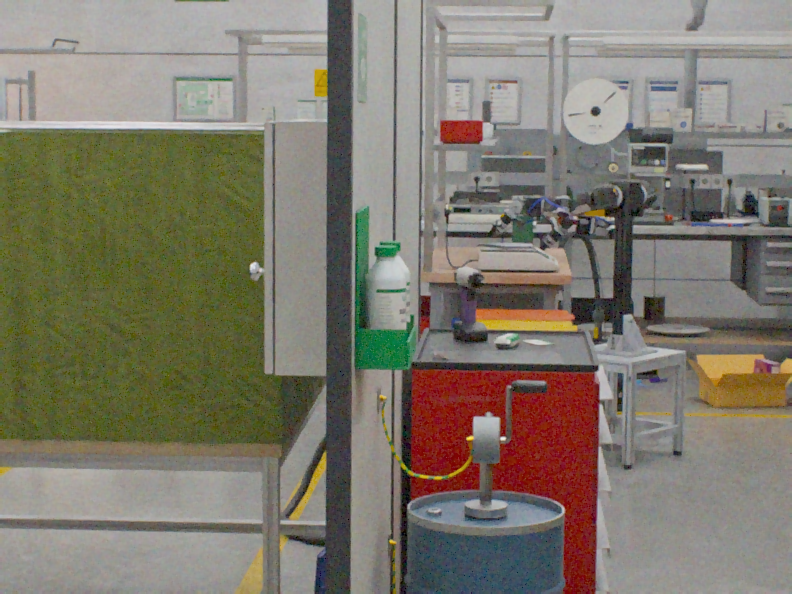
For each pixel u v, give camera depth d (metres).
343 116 2.787
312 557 6.031
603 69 12.461
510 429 3.483
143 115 12.728
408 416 4.519
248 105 12.666
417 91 4.699
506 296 7.936
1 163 3.843
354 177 2.912
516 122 12.535
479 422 3.468
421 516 3.498
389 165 3.708
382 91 3.485
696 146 11.074
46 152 3.831
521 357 4.354
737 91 12.413
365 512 3.234
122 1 12.645
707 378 9.116
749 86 12.403
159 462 3.923
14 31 12.724
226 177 3.817
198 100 12.681
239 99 10.747
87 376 3.887
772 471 7.511
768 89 12.396
